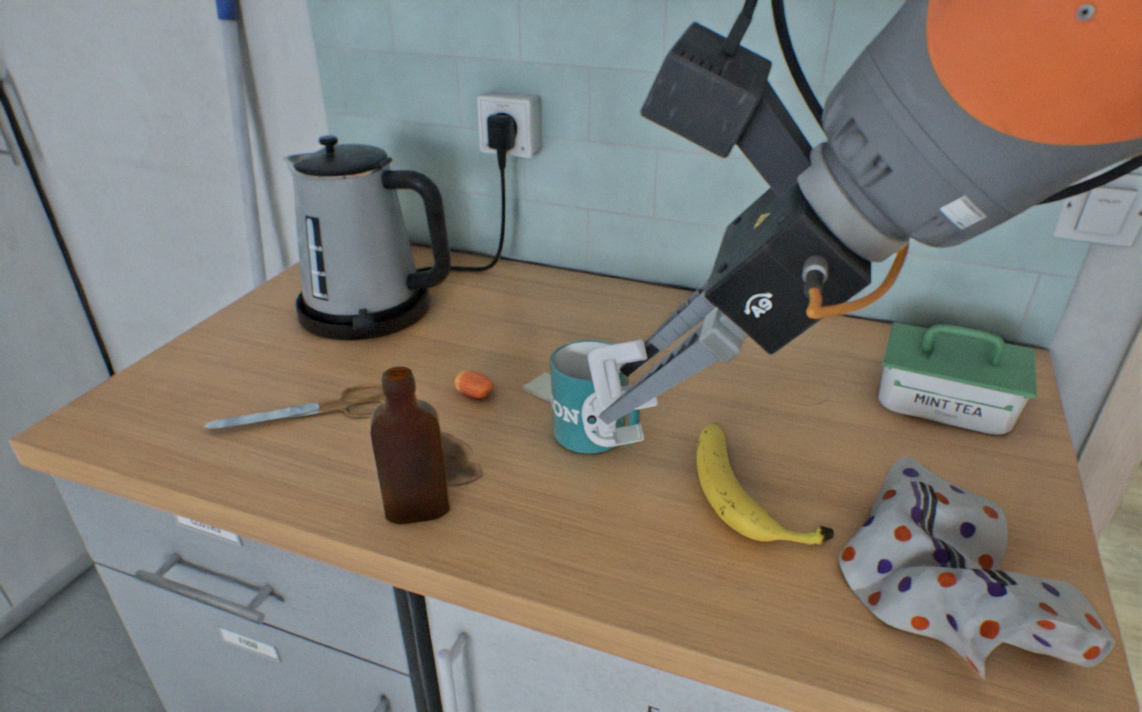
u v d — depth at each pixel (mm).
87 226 1576
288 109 1249
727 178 1043
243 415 877
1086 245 927
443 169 1195
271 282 1164
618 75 1024
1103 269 940
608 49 1011
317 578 795
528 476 790
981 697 576
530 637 722
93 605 1790
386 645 814
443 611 752
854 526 728
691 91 346
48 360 1638
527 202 1172
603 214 1137
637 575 678
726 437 844
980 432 851
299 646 885
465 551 702
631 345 494
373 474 792
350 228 958
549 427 859
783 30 378
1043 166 307
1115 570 1883
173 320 1632
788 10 912
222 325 1053
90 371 1738
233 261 1475
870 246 366
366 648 832
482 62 1082
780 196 384
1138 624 1747
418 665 850
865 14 886
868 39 898
